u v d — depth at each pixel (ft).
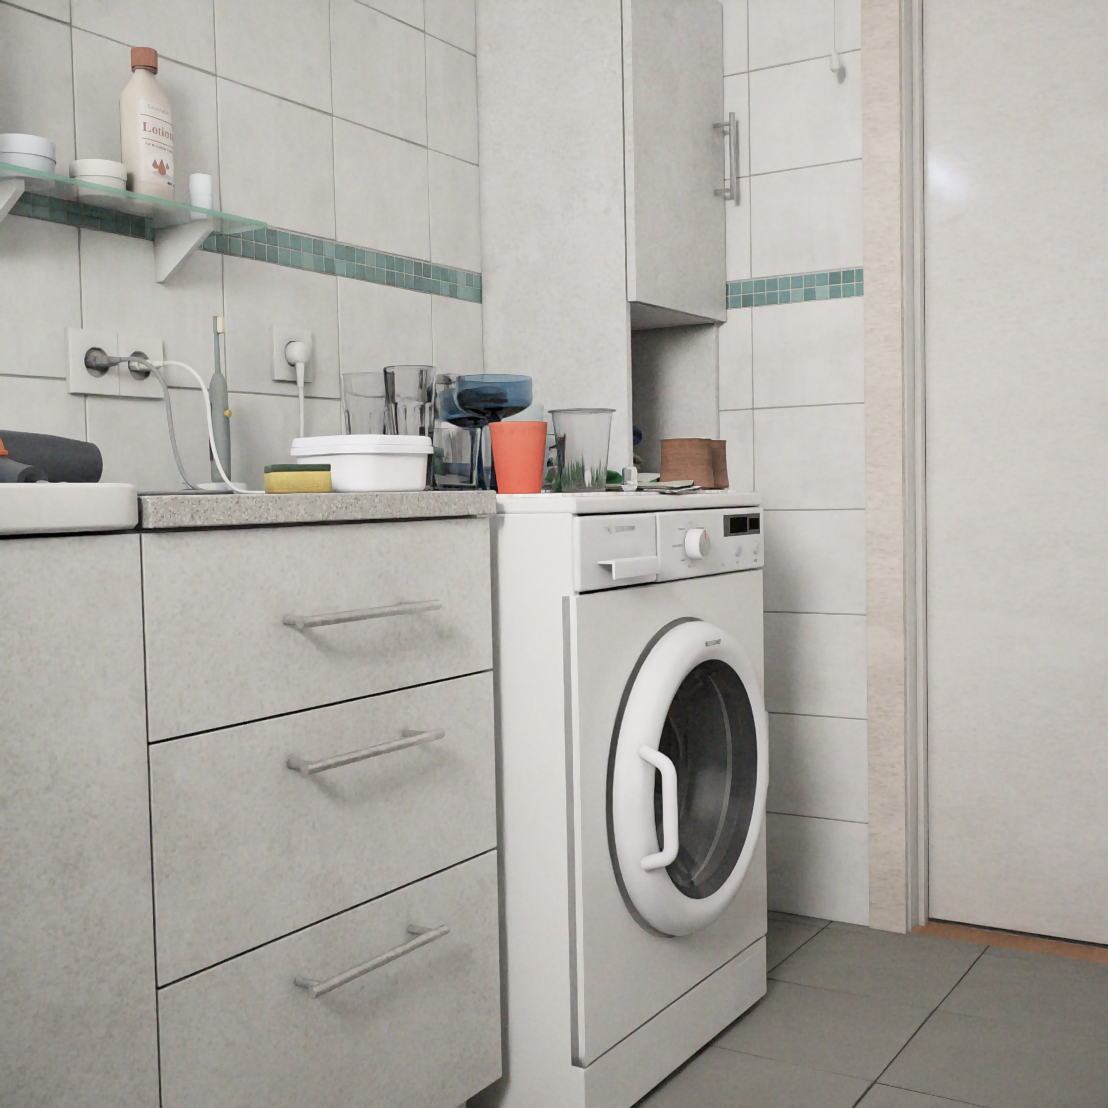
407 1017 5.081
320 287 6.995
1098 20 7.731
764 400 8.648
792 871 8.717
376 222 7.378
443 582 5.252
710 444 6.736
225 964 4.277
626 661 5.852
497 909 5.593
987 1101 6.038
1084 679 7.963
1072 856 8.052
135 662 3.957
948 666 8.390
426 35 7.749
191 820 4.149
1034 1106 5.979
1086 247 7.830
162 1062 4.059
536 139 7.968
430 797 5.192
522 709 5.644
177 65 6.156
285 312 6.774
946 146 8.228
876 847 8.380
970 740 8.341
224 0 6.401
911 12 8.197
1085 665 7.955
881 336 8.192
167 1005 4.073
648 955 6.051
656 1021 6.138
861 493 8.337
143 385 5.961
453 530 5.306
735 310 8.724
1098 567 7.888
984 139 8.105
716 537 6.600
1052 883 8.123
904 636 8.236
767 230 8.576
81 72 5.703
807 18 8.361
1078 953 7.910
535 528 5.561
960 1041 6.694
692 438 6.641
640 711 5.768
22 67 5.456
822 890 8.614
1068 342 7.911
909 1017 7.010
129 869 3.945
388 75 7.456
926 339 8.356
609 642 5.722
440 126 7.869
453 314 7.996
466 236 8.101
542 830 5.622
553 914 5.615
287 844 4.515
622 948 5.843
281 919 4.493
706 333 8.760
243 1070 4.348
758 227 8.607
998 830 8.279
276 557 4.458
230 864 4.291
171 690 4.076
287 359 6.740
